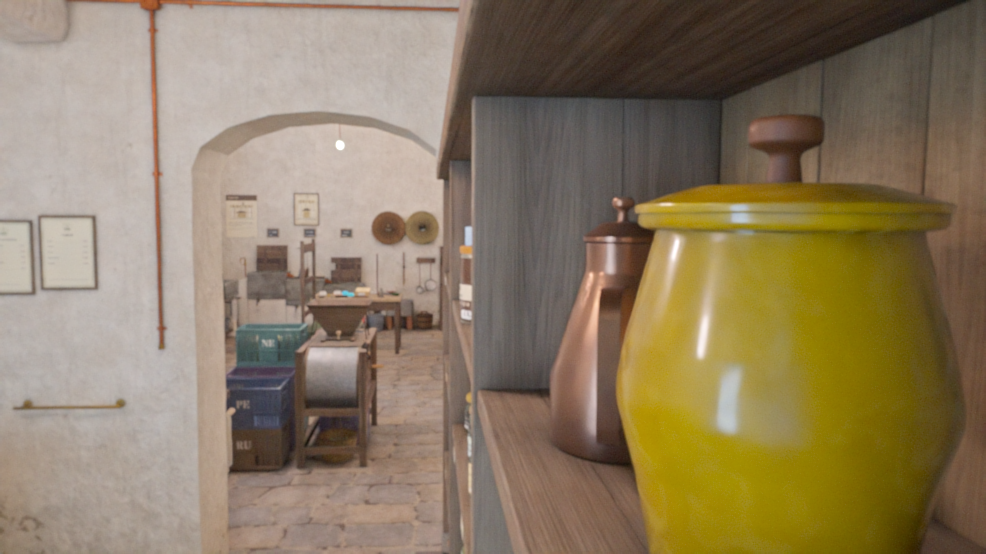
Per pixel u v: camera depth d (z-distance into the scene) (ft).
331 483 16.348
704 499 0.959
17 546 10.406
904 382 0.878
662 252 1.051
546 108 2.266
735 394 0.906
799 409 0.874
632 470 1.576
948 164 1.306
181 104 10.117
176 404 10.429
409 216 39.176
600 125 2.283
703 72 1.895
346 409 17.297
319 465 17.547
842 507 0.890
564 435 1.681
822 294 0.890
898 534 0.922
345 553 12.954
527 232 2.291
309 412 17.233
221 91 10.145
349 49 10.232
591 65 1.815
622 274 1.654
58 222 10.087
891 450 0.869
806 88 1.794
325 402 17.464
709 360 0.933
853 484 0.878
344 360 17.461
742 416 0.899
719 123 2.312
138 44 10.012
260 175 38.770
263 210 38.923
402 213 39.507
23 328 10.185
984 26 1.221
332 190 39.120
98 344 10.280
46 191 10.070
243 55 10.128
